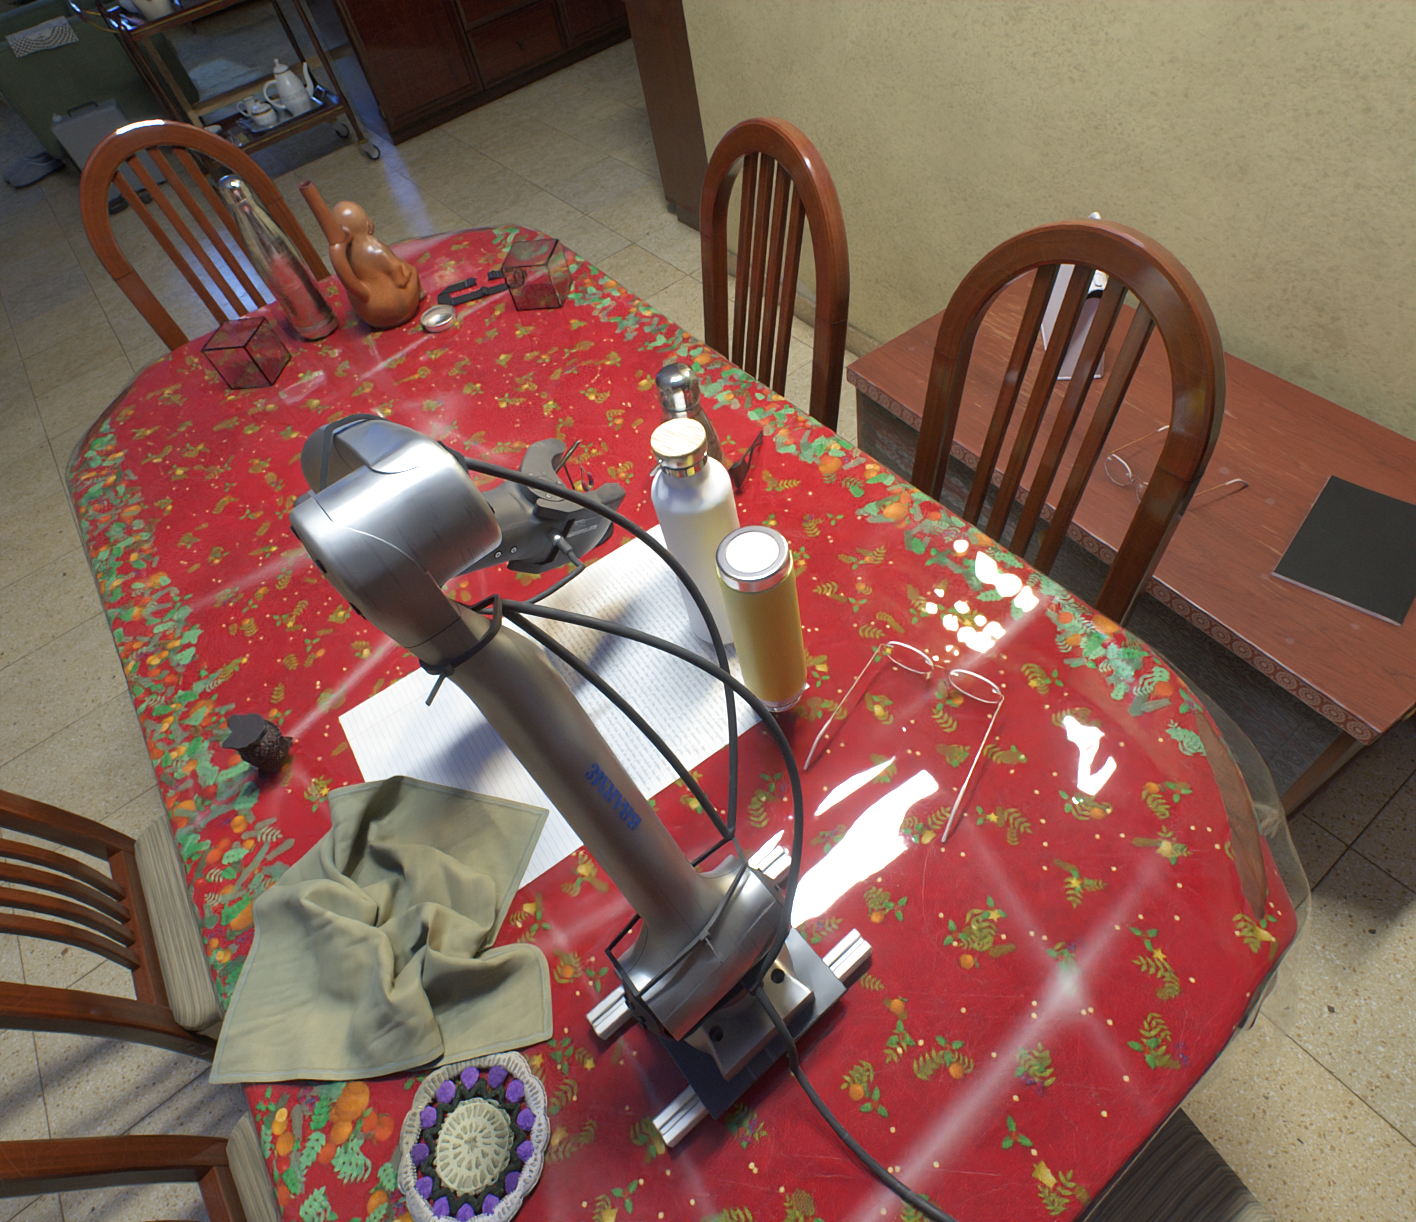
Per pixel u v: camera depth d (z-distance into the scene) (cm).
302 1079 66.8
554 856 75.0
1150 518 82.2
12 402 291.6
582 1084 63.4
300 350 136.1
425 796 80.7
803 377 231.2
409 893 74.8
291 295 129.9
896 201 186.9
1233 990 60.1
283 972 72.2
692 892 51.3
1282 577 107.0
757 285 112.4
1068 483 88.3
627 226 299.6
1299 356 130.0
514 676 40.9
